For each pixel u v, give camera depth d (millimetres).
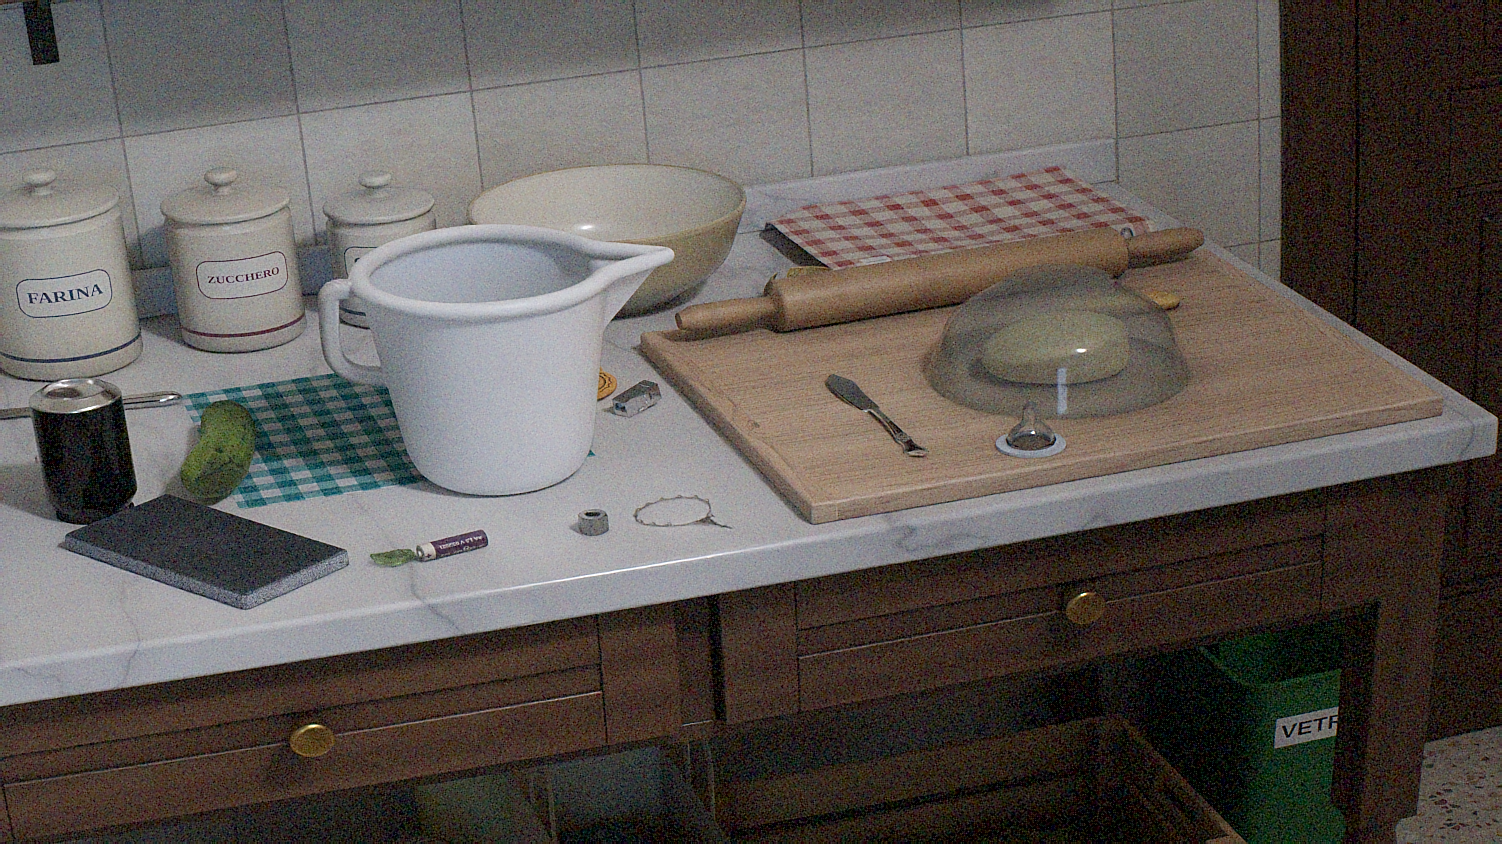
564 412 2198
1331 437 2164
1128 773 2756
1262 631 2251
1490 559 3097
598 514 2158
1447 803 3049
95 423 2231
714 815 2495
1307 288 2887
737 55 2711
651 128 2728
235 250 2547
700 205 2645
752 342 2438
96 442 2237
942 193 2745
